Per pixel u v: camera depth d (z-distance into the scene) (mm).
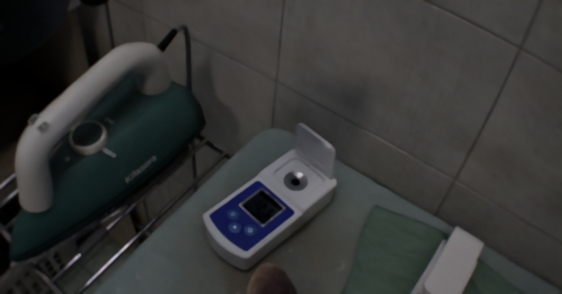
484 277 444
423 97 485
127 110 498
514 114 426
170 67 735
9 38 51
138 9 694
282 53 572
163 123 505
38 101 953
